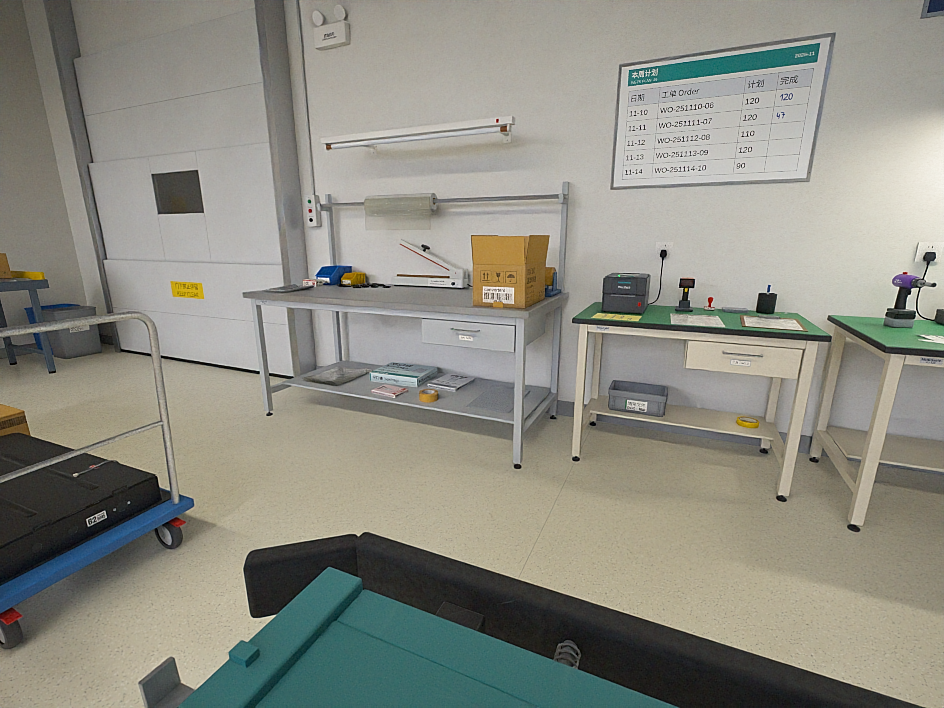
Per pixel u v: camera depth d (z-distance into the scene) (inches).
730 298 94.51
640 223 98.28
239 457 93.80
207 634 51.91
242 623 53.38
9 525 52.63
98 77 154.42
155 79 143.69
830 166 83.05
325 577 16.05
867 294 85.09
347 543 18.13
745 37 83.82
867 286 84.82
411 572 16.98
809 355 71.24
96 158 164.79
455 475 86.56
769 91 83.99
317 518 73.35
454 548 66.21
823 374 90.85
